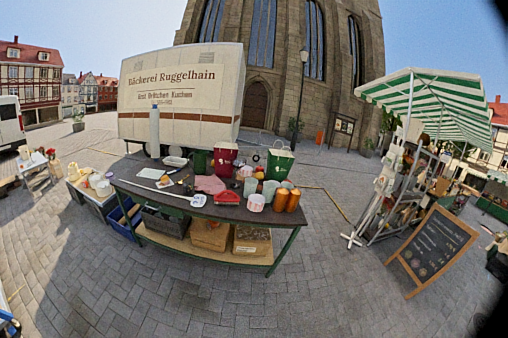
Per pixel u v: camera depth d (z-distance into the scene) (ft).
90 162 7.459
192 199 2.546
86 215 3.364
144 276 2.413
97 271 1.774
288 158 3.189
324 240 4.390
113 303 1.243
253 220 2.239
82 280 1.247
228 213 2.353
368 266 2.588
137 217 4.481
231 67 7.431
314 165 13.261
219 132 8.798
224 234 3.136
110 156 9.269
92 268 1.752
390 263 2.229
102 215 3.327
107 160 8.477
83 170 4.614
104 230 3.248
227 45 6.945
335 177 10.784
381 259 2.615
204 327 1.500
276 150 3.718
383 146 26.218
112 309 1.090
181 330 1.303
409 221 3.010
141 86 8.117
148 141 9.450
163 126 9.006
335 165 14.192
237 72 7.457
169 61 7.478
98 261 2.071
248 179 2.939
